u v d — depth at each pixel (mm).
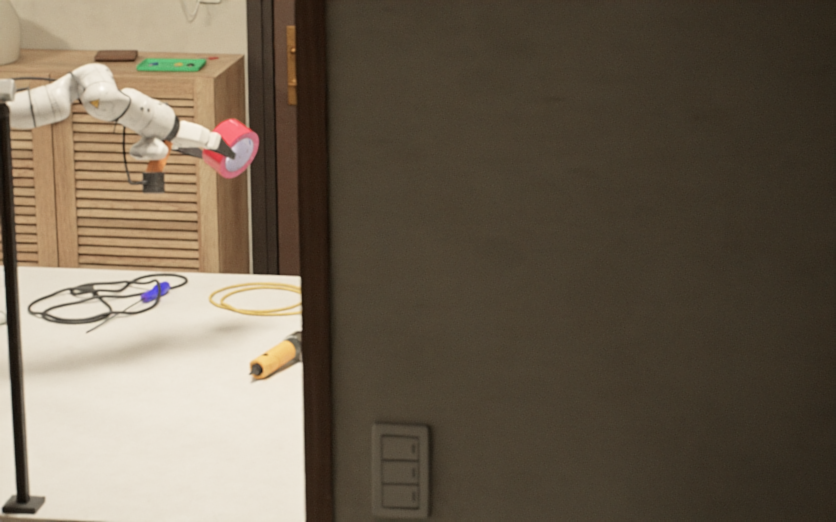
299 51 2806
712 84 2742
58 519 4039
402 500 2937
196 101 6395
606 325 2841
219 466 4273
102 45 6766
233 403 4600
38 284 5387
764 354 2818
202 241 6500
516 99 2786
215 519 4031
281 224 6819
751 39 2720
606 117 2773
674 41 2736
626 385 2857
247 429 4458
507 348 2870
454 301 2865
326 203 2851
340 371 2914
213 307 5208
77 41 6775
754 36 2719
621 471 2887
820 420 2828
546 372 2870
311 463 2945
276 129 6746
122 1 6721
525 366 2872
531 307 2851
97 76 4558
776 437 2843
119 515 4051
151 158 4671
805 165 2749
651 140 2772
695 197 2781
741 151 2757
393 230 2854
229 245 6612
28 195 6553
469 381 2889
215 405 4589
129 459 4309
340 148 2838
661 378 2847
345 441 2938
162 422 4498
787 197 2762
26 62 6598
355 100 2819
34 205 6568
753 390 2832
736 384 2833
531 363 2870
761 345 2815
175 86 6394
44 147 6504
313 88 2815
